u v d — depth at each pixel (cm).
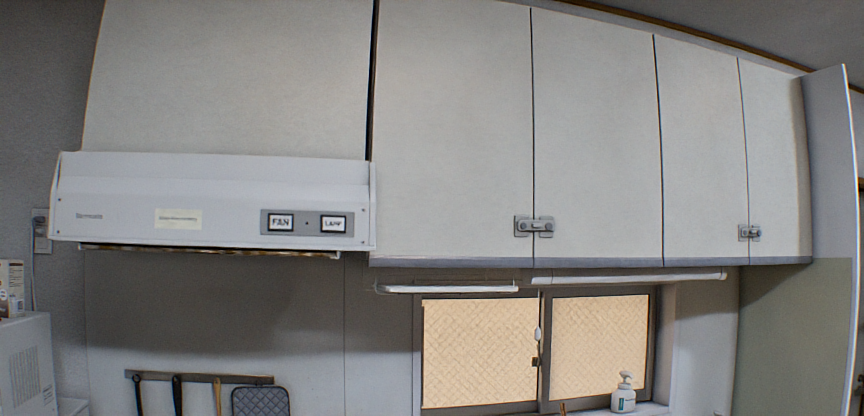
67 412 106.5
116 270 127.3
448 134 119.3
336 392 143.0
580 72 130.0
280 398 135.9
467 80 121.2
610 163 131.0
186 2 103.7
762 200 146.9
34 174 120.9
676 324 175.7
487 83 122.6
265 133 108.0
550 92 127.2
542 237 124.5
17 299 88.3
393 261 114.2
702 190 139.6
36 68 121.4
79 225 82.6
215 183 91.5
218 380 131.4
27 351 86.7
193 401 131.4
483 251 120.2
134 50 100.0
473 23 122.4
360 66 114.4
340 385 143.5
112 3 98.5
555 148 126.7
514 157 123.5
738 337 184.5
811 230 154.8
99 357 124.2
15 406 77.7
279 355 139.2
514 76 124.7
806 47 186.2
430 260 116.5
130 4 99.8
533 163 125.4
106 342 125.2
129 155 87.1
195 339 132.8
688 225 137.4
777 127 151.2
